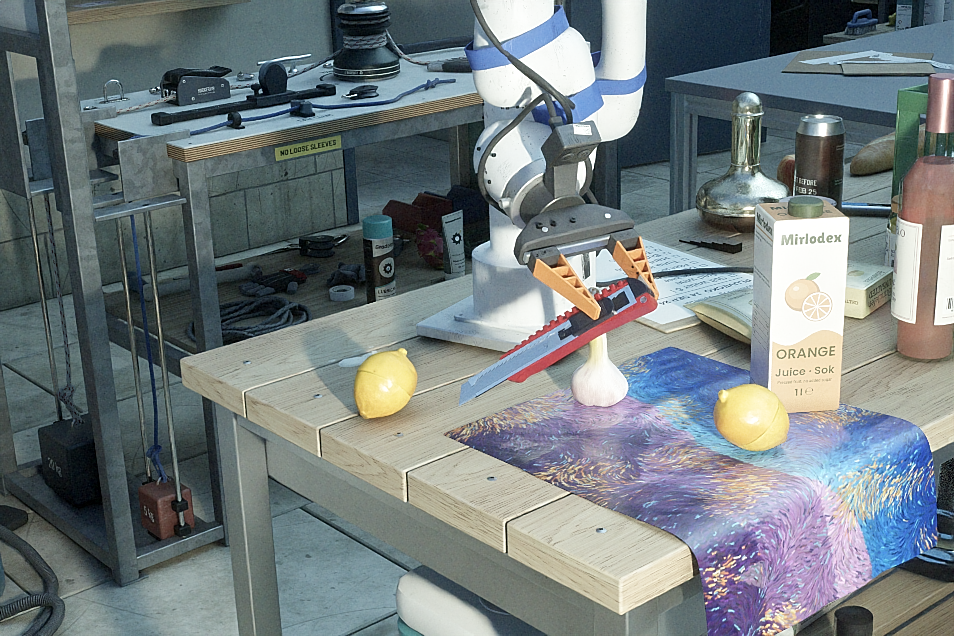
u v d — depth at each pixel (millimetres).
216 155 2766
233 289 3349
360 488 1481
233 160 2803
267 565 1732
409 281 3359
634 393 1504
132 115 3028
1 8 2709
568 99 1423
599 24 5732
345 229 5277
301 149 2900
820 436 1386
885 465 1349
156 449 2929
